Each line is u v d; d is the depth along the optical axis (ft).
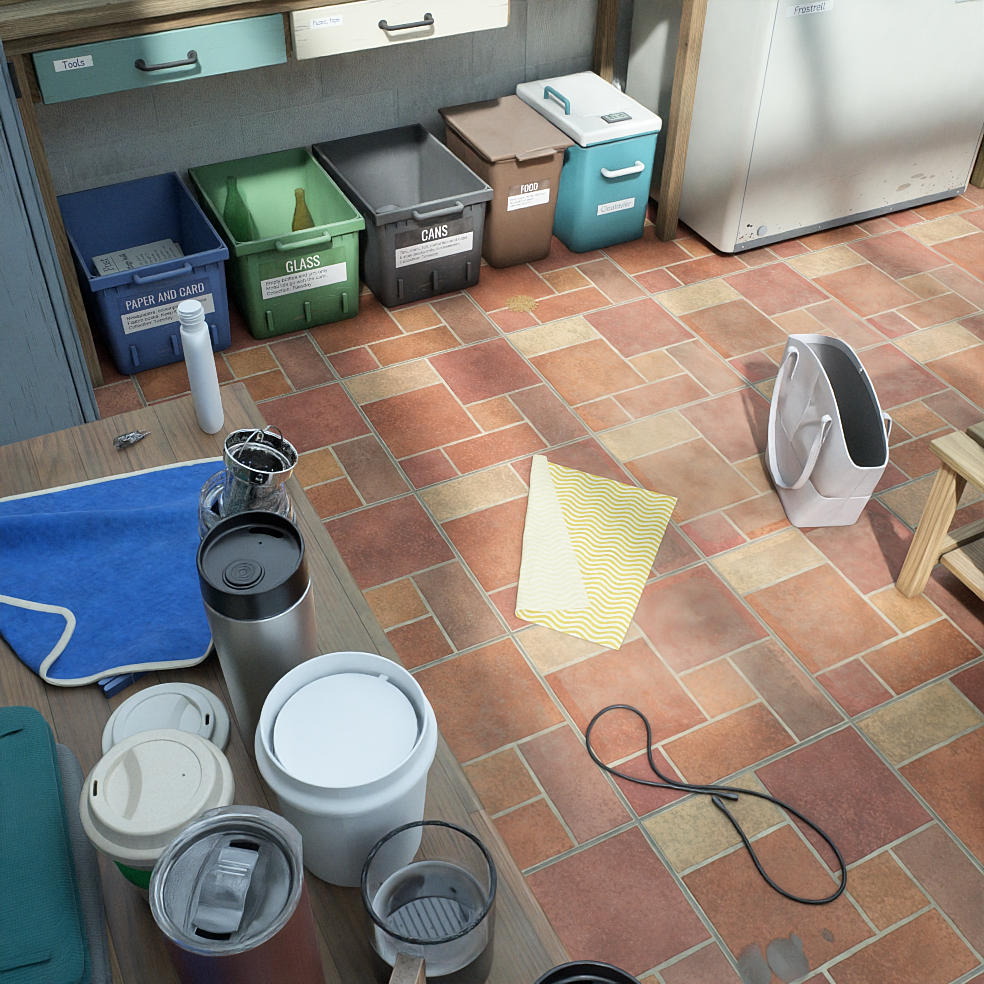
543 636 6.929
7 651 2.946
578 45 10.702
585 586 7.243
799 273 10.252
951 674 6.754
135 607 3.056
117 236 9.566
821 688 6.663
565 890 5.661
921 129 10.408
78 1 7.070
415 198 10.699
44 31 6.955
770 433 7.995
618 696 6.591
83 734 2.754
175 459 3.544
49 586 3.109
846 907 5.605
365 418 8.536
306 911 1.775
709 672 6.735
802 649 6.880
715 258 10.410
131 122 9.198
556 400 8.731
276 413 8.554
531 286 9.981
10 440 5.997
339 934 2.381
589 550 7.489
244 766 2.695
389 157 10.328
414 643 6.870
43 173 7.564
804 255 10.493
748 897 5.643
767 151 9.686
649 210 11.091
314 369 8.989
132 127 9.227
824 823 5.968
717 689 6.639
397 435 8.377
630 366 9.094
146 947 2.349
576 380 8.933
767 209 10.125
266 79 9.502
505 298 9.825
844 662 6.811
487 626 6.983
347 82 9.858
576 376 8.973
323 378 8.900
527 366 9.065
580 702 6.554
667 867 5.768
